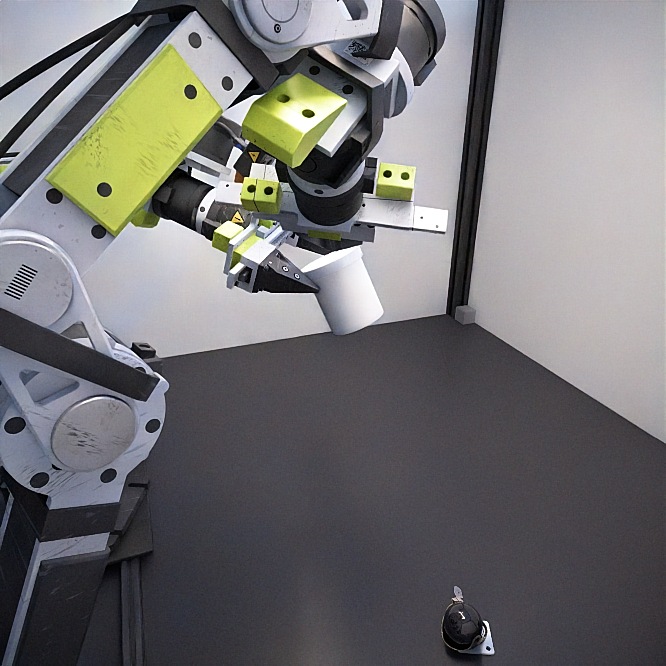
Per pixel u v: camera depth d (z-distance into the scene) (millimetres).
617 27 862
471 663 544
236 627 578
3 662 289
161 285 1100
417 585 629
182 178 599
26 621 282
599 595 619
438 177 1239
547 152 1042
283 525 715
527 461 843
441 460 844
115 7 889
